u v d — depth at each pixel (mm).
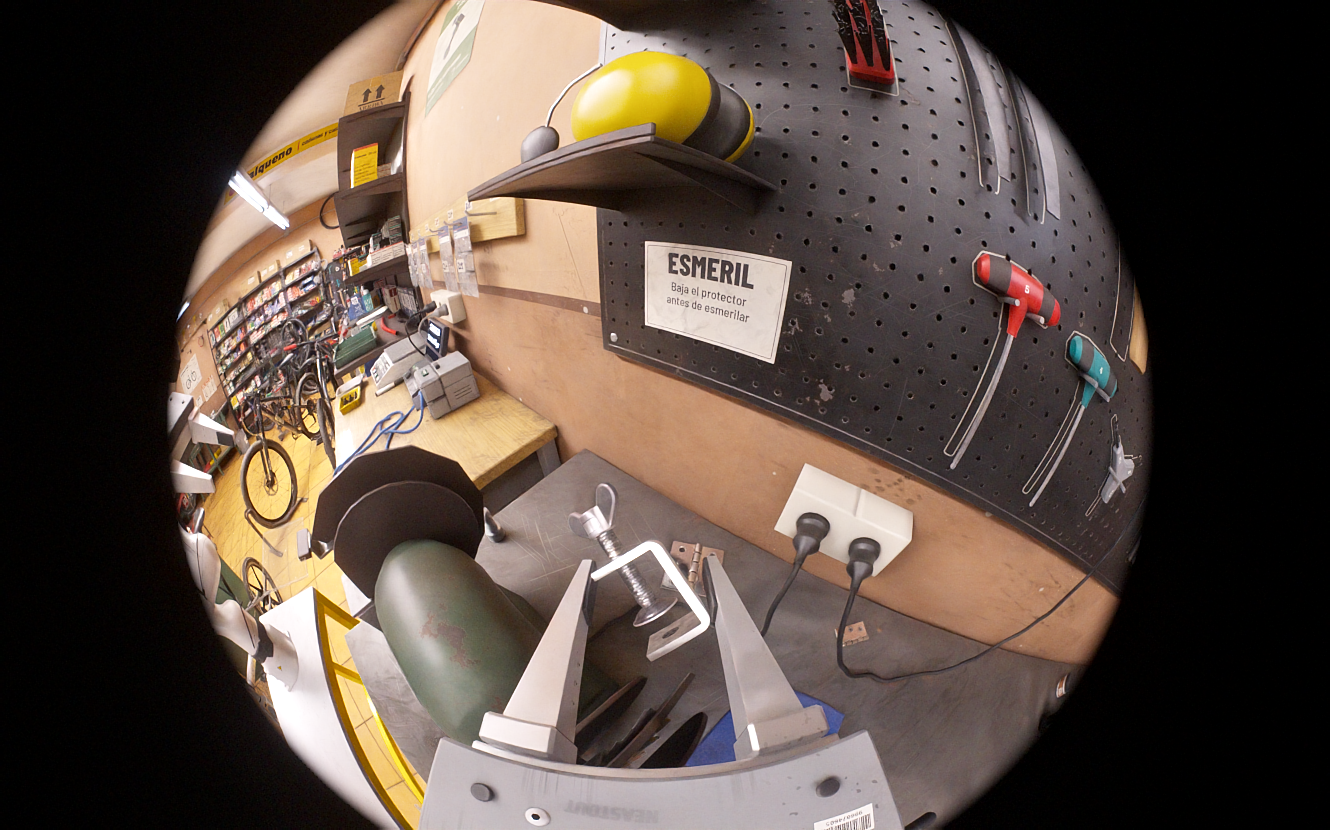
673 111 103
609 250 335
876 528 261
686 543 447
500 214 419
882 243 171
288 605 238
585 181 193
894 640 282
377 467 203
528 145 151
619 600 374
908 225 149
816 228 198
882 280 186
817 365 260
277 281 1533
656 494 529
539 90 255
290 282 1710
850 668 268
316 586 795
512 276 518
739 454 396
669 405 431
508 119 314
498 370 767
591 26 152
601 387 508
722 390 342
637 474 572
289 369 1907
